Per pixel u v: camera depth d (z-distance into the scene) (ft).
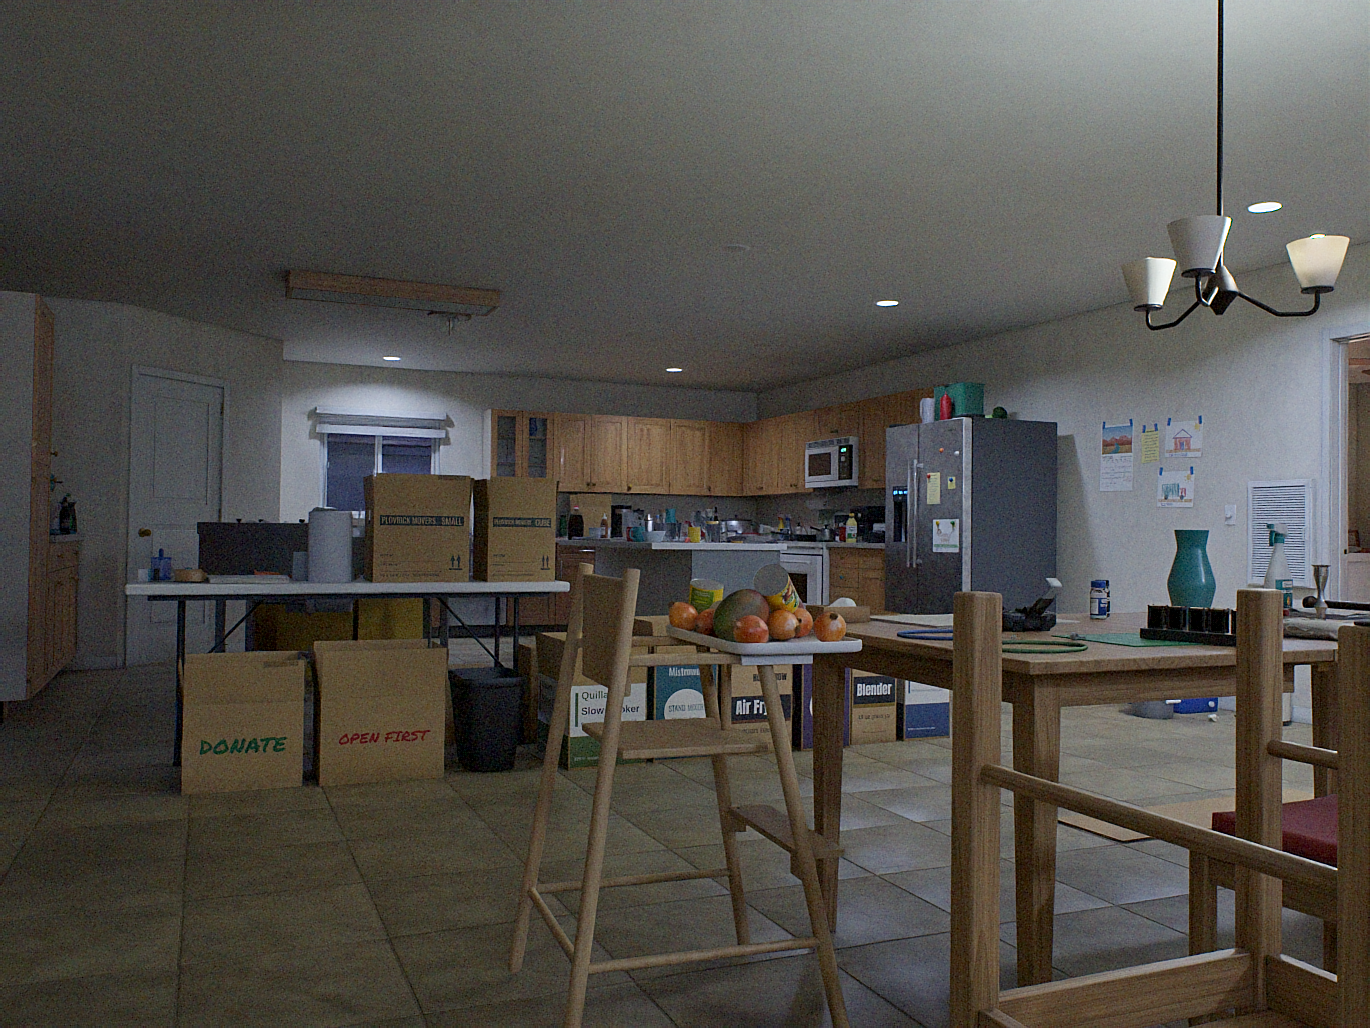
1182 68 11.888
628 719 15.202
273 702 13.665
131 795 13.193
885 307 24.473
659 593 23.551
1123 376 23.609
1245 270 20.711
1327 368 19.242
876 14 10.749
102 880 10.009
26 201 17.313
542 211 17.492
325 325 27.500
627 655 6.735
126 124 13.946
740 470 37.917
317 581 15.558
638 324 26.836
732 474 37.796
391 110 13.367
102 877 10.095
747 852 11.156
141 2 10.698
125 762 15.038
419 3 10.646
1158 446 22.697
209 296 24.236
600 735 7.381
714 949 6.777
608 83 12.481
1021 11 10.650
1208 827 12.260
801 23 10.958
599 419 35.941
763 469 36.534
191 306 25.356
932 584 24.762
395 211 17.596
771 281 22.109
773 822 7.880
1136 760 16.068
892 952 8.521
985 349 27.838
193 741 13.307
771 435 36.067
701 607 8.169
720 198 16.696
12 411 18.182
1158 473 22.685
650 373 35.010
